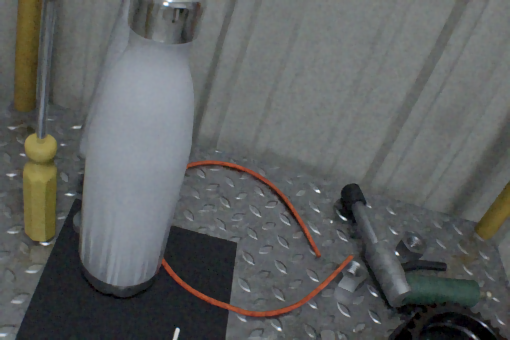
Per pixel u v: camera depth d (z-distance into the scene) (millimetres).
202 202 533
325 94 666
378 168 711
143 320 403
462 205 759
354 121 684
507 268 839
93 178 331
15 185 469
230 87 660
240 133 716
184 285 438
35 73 529
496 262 604
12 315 369
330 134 702
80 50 655
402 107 662
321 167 734
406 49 614
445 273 561
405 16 586
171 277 445
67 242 436
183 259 464
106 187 327
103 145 311
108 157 312
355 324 471
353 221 582
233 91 674
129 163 311
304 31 610
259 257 500
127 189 324
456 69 623
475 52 605
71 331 374
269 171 604
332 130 698
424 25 592
